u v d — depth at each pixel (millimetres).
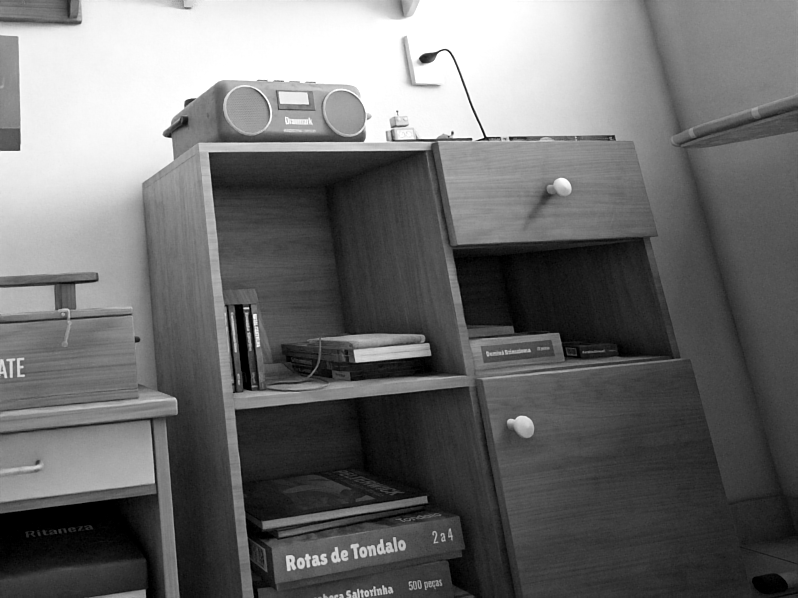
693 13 1569
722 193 1513
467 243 997
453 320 988
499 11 1569
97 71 1308
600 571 913
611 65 1603
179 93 1334
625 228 1067
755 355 1453
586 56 1592
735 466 1398
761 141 1439
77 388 816
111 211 1243
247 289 1198
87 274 919
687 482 976
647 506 953
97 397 818
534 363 1046
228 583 864
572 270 1216
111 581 780
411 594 899
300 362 1120
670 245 1506
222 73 1367
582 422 964
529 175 1052
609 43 1619
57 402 807
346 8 1475
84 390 817
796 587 1157
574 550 912
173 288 1075
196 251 970
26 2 1292
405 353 1000
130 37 1342
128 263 1225
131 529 929
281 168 1116
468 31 1534
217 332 897
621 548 928
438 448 1021
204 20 1389
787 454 1398
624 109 1577
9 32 1288
